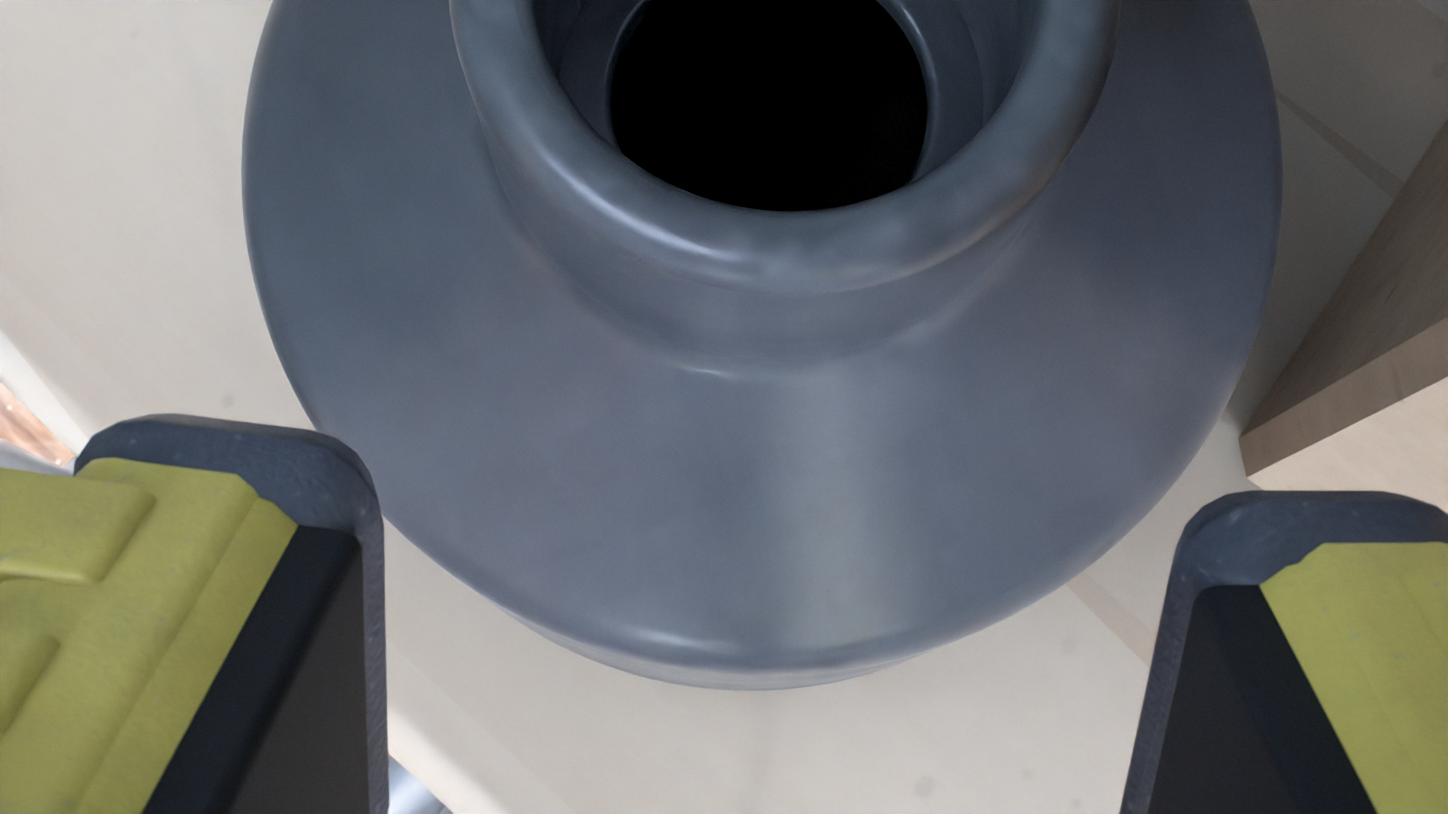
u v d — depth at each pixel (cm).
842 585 13.9
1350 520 9.3
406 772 27.3
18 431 109.4
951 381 13.4
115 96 19.4
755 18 19.6
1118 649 18.8
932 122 13.7
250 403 19.0
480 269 13.5
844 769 18.6
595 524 13.8
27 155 19.3
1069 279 13.6
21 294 19.1
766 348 12.6
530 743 18.6
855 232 11.0
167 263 19.2
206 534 8.7
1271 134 14.7
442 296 13.6
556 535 13.9
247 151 14.7
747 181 19.4
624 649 14.3
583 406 13.5
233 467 9.1
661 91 19.5
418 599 18.7
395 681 18.6
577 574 14.0
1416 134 19.6
